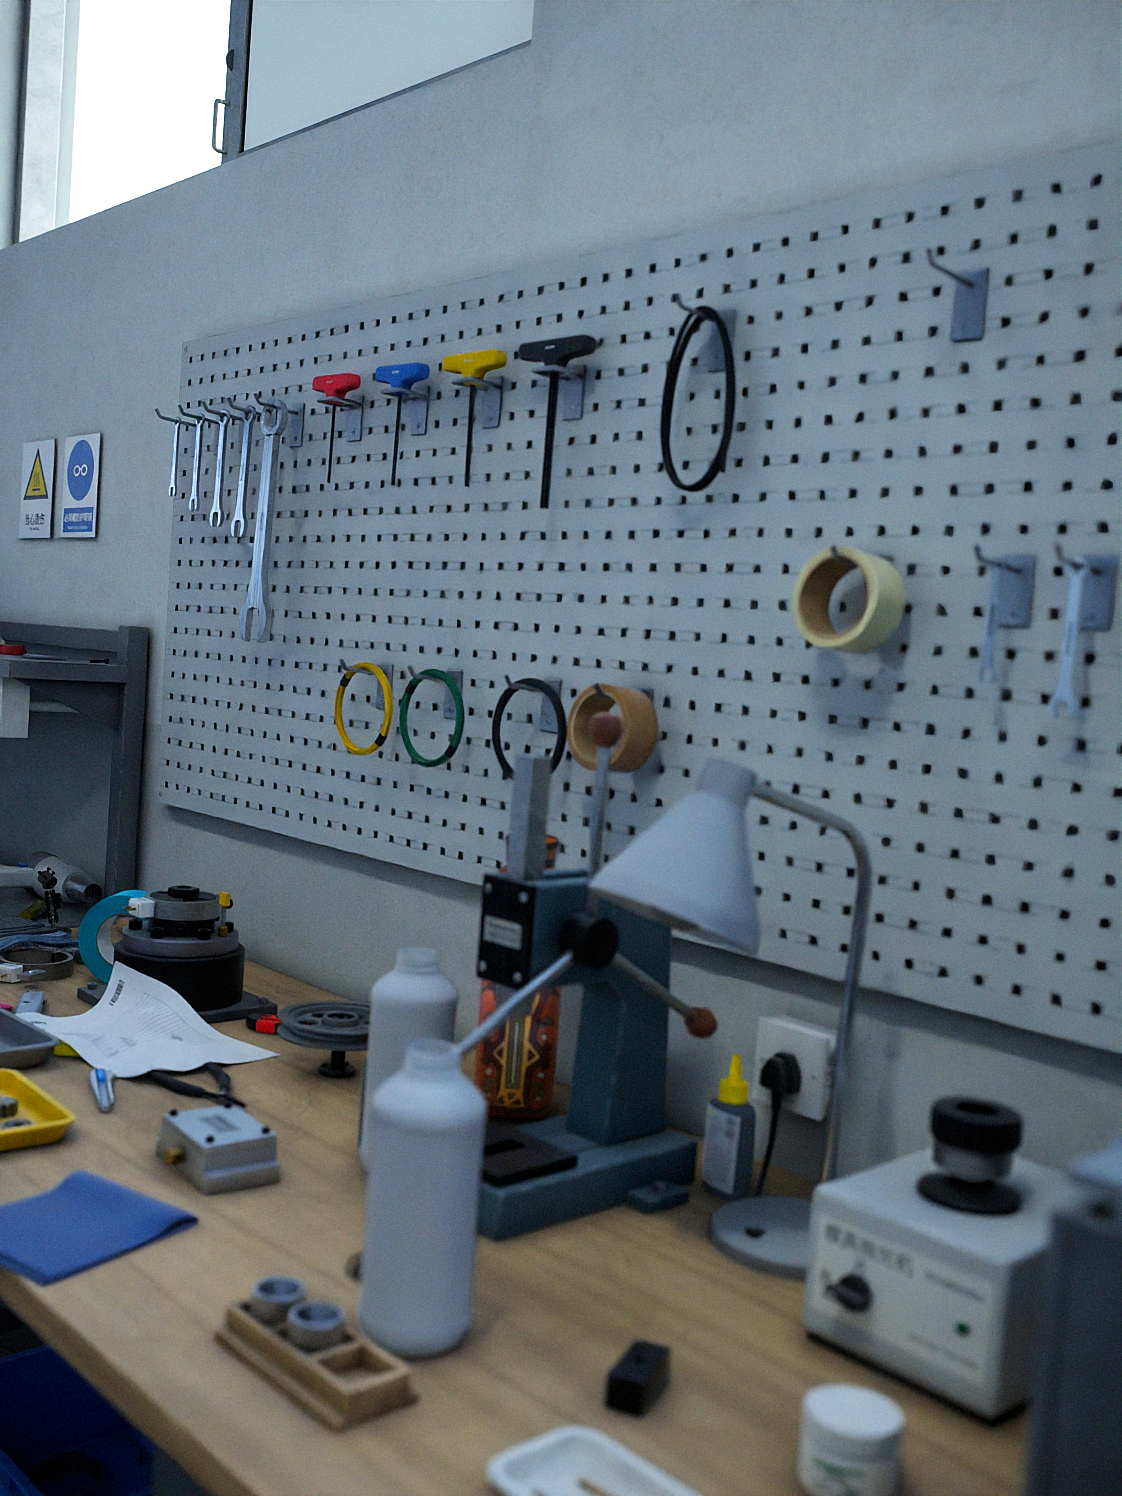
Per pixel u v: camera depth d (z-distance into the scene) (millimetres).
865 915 1317
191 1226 1257
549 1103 1579
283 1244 1234
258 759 2243
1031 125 1323
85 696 2489
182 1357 1030
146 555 2568
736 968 1570
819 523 1464
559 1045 1774
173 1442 951
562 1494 893
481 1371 1042
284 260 2244
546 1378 1039
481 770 1850
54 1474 1961
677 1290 1202
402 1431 955
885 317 1408
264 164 2289
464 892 1910
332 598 2099
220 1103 1589
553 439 1707
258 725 2244
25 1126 1401
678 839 1159
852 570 1434
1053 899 1275
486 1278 1197
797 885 1481
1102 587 1242
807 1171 1498
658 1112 1458
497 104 1874
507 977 1320
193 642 2395
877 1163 1435
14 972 2037
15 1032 1746
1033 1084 1314
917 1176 1161
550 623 1757
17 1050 1634
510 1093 1554
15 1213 1242
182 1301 1116
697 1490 912
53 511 2853
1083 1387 679
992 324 1324
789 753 1490
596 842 1304
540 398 1774
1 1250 1168
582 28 1759
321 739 2117
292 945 2212
